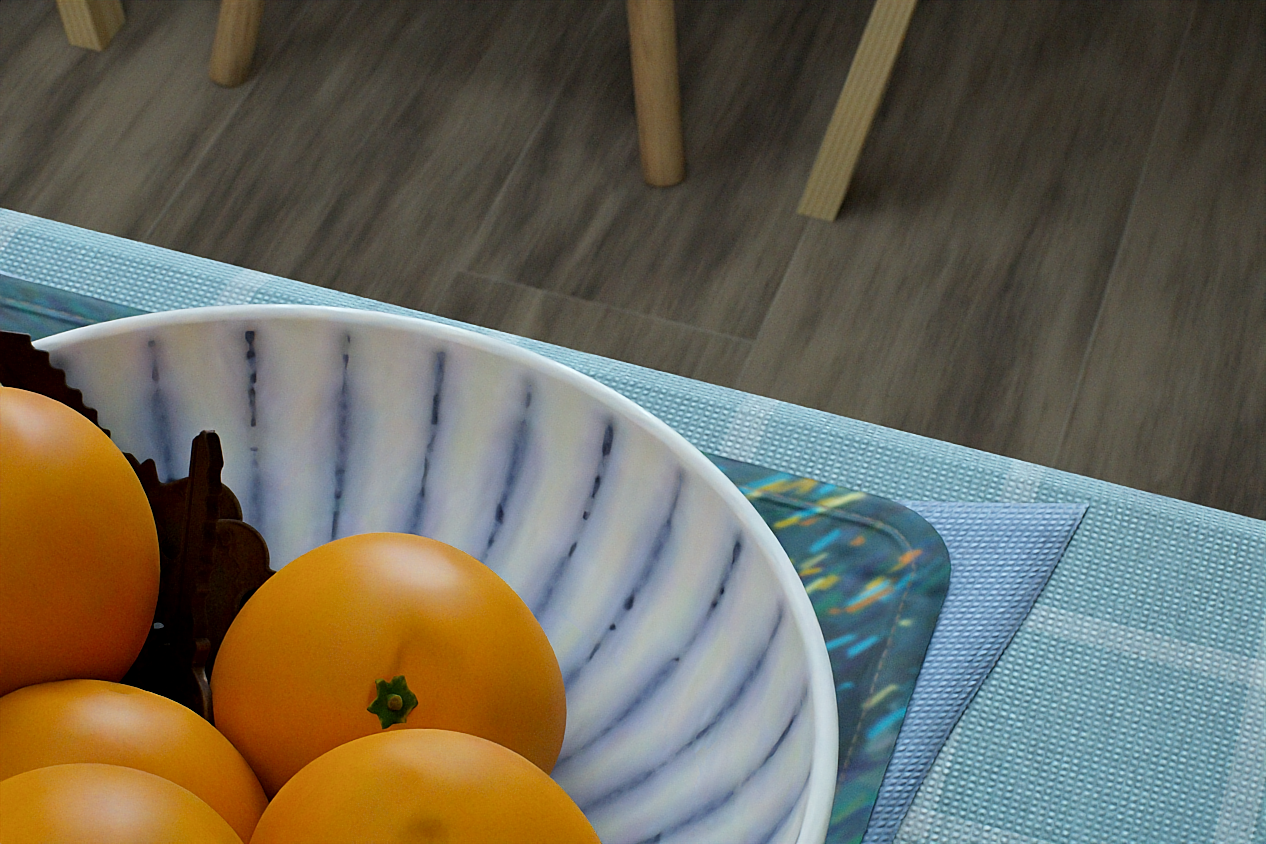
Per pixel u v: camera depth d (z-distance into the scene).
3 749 0.397
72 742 0.396
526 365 0.465
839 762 0.480
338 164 1.942
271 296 0.559
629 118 1.990
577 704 0.462
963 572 0.514
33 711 0.401
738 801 0.434
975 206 1.939
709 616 0.451
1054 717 0.491
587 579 0.467
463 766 0.385
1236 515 0.532
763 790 0.428
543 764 0.430
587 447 0.465
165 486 0.461
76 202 1.903
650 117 1.911
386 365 0.474
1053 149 1.986
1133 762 0.485
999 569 0.515
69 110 1.972
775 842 0.417
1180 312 1.871
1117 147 1.991
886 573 0.512
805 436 0.538
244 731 0.421
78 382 0.468
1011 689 0.496
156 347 0.470
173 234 1.884
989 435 1.782
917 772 0.481
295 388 0.476
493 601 0.428
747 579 0.443
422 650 0.417
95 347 0.466
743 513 0.443
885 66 1.828
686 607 0.455
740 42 2.058
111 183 1.919
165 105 1.980
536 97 2.003
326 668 0.415
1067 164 1.975
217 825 0.366
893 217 1.927
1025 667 0.499
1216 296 1.884
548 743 0.430
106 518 0.417
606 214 1.917
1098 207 1.944
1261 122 2.019
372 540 0.433
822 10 2.090
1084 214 1.938
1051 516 0.525
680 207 1.925
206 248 1.876
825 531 0.518
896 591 0.509
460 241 1.891
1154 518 0.526
